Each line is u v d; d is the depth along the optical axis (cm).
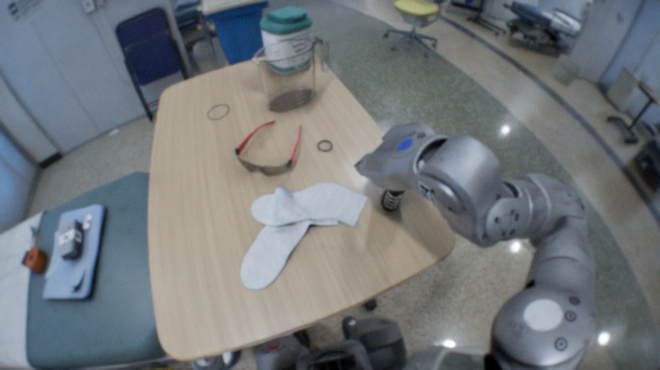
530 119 198.8
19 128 117.6
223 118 55.6
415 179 20.1
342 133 52.1
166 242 36.8
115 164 161.3
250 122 54.4
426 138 20.6
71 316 41.4
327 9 363.7
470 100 209.2
